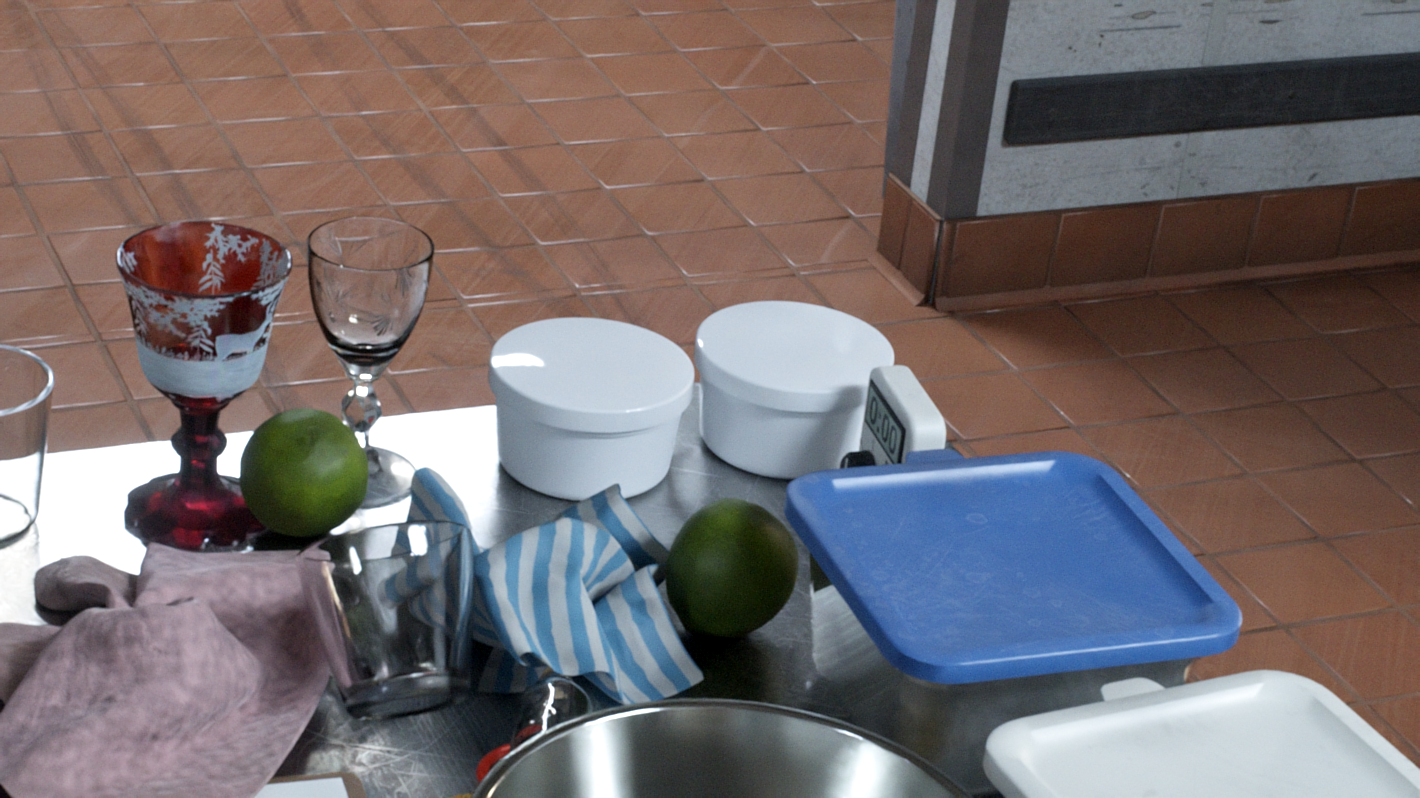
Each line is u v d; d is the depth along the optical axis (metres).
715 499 1.771
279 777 1.476
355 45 4.771
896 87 4.329
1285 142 4.257
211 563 1.637
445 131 4.503
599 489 1.744
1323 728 1.438
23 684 1.484
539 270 4.108
